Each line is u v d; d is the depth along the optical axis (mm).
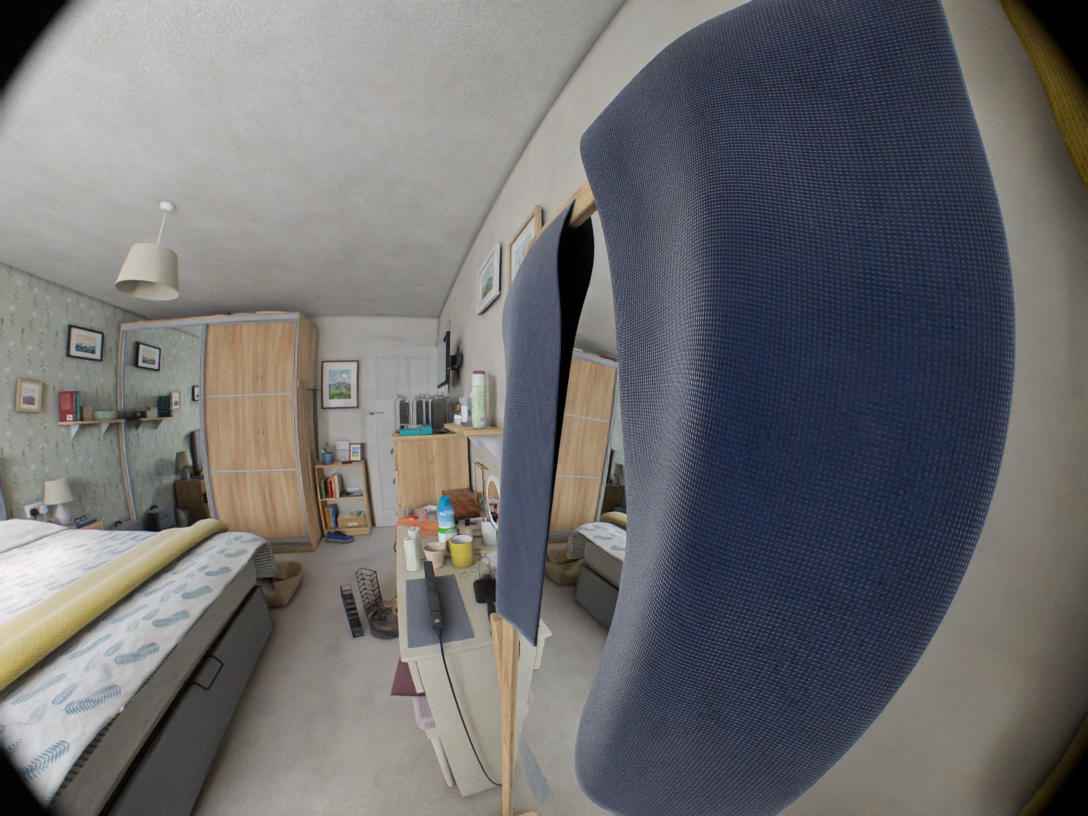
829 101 58
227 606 822
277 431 2132
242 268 1415
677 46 92
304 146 709
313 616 1394
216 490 1840
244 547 1031
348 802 457
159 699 323
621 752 105
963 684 82
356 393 2912
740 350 89
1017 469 84
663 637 100
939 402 51
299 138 664
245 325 1936
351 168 902
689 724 90
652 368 160
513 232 1062
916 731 99
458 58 523
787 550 81
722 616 89
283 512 2150
